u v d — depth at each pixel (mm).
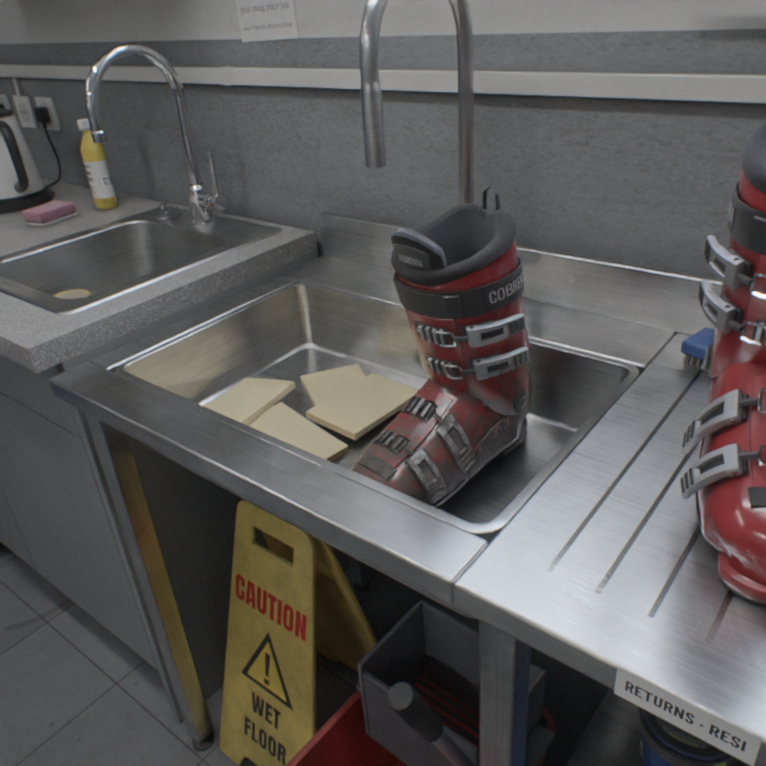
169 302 1171
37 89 1854
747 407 619
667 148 942
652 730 858
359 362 1247
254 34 1305
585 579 609
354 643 1380
